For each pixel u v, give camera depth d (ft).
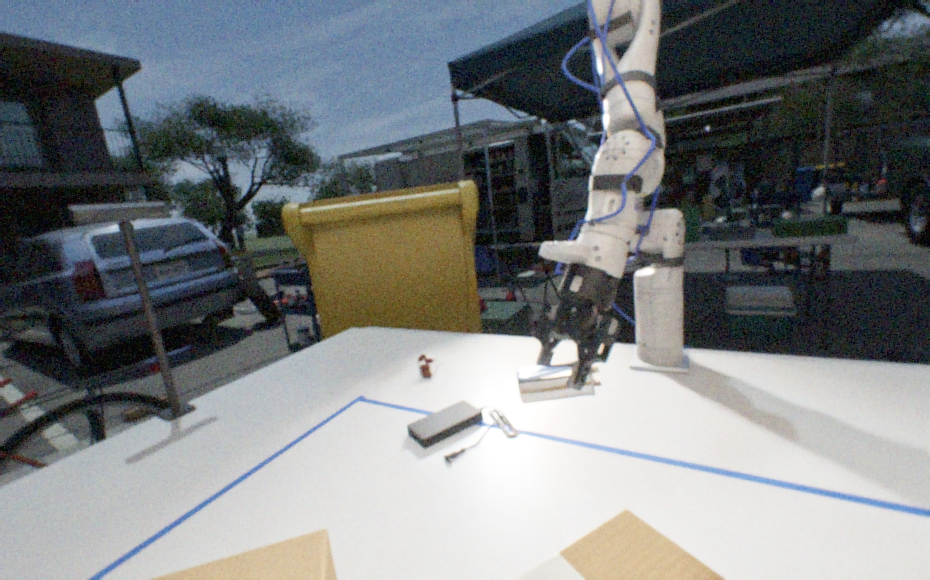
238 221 30.477
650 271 2.754
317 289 5.967
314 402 2.998
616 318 12.099
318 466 2.208
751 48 14.316
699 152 46.423
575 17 9.161
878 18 10.430
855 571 1.299
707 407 2.312
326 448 2.373
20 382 13.038
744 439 1.999
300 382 3.410
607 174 1.816
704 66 15.385
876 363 2.584
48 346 17.682
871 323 9.501
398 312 6.189
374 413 2.721
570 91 17.641
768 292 9.197
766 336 9.260
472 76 10.698
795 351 8.564
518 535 1.597
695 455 1.928
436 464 2.100
